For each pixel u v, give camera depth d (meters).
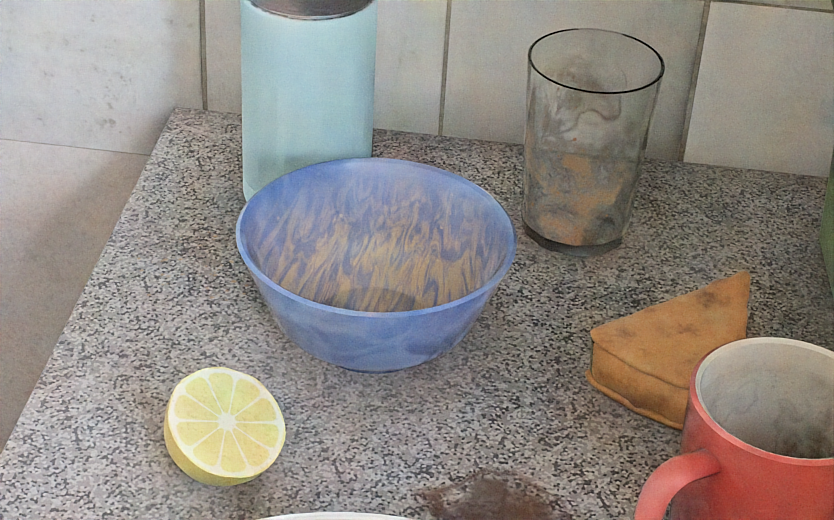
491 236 0.825
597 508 0.742
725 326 0.809
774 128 0.975
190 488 0.740
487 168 0.979
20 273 1.117
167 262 0.883
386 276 0.863
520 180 0.969
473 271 0.835
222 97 1.012
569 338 0.845
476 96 0.989
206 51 0.995
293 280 0.843
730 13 0.936
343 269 0.861
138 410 0.782
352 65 0.859
